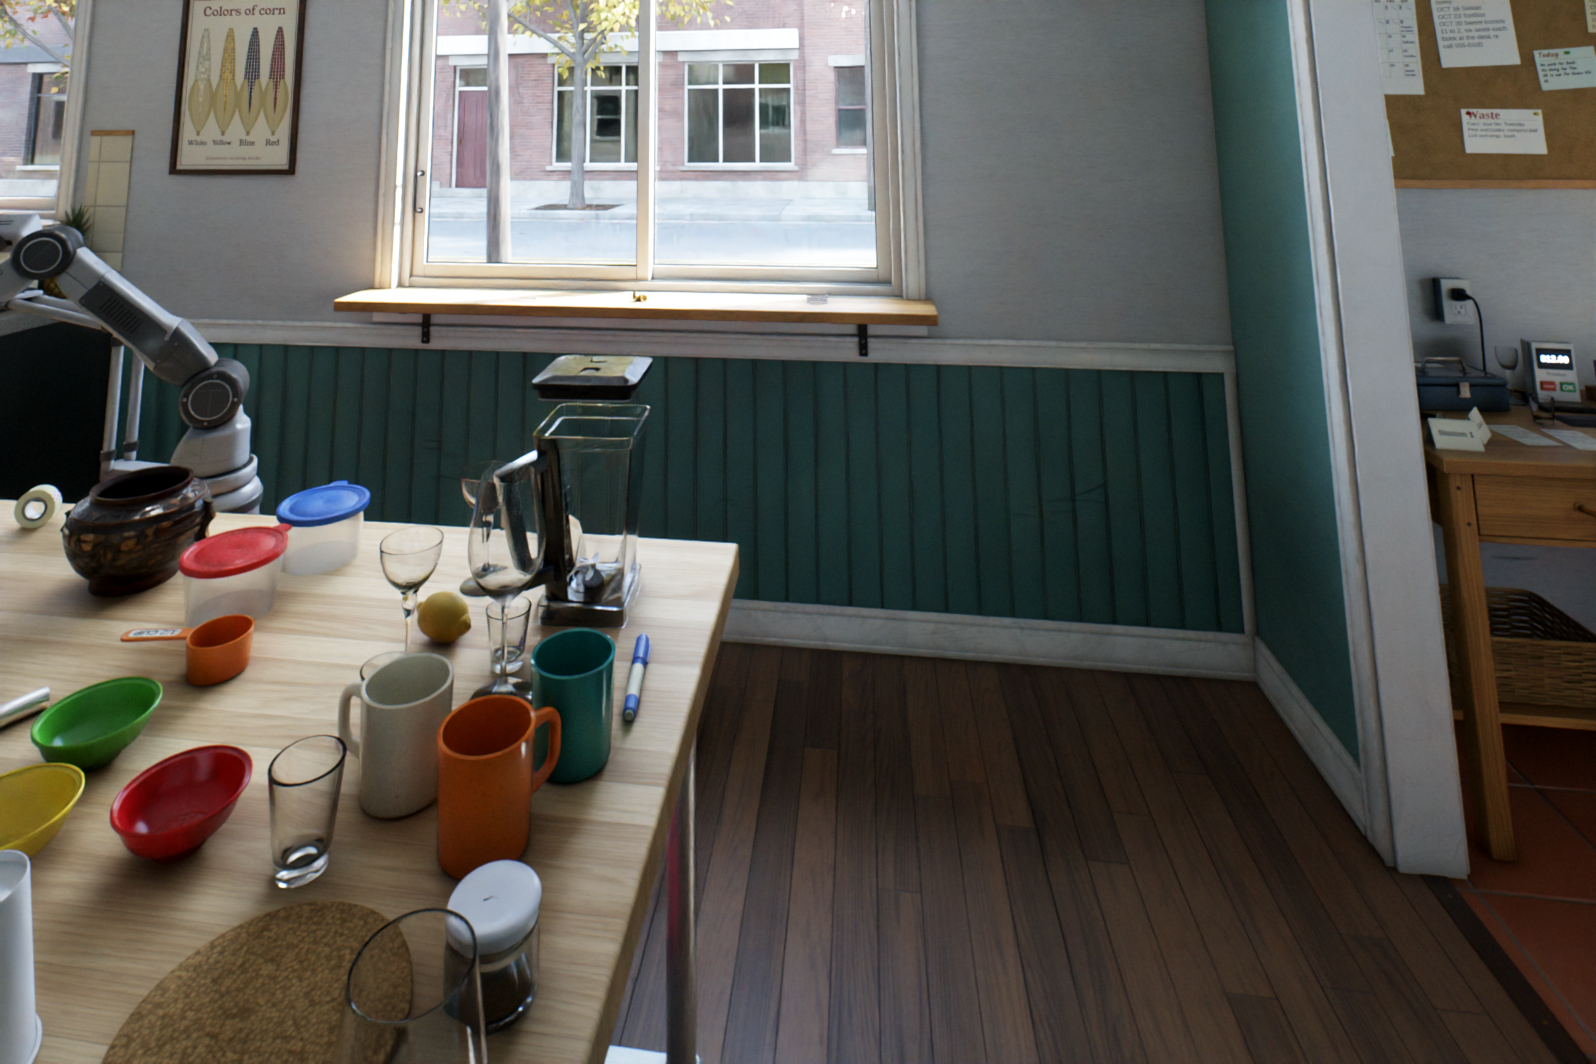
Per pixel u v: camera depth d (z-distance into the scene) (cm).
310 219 285.3
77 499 273.7
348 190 284.9
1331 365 188.4
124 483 122.6
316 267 282.8
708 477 256.0
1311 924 159.9
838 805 188.5
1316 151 192.0
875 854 175.8
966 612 241.6
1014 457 245.3
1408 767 172.8
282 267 284.4
